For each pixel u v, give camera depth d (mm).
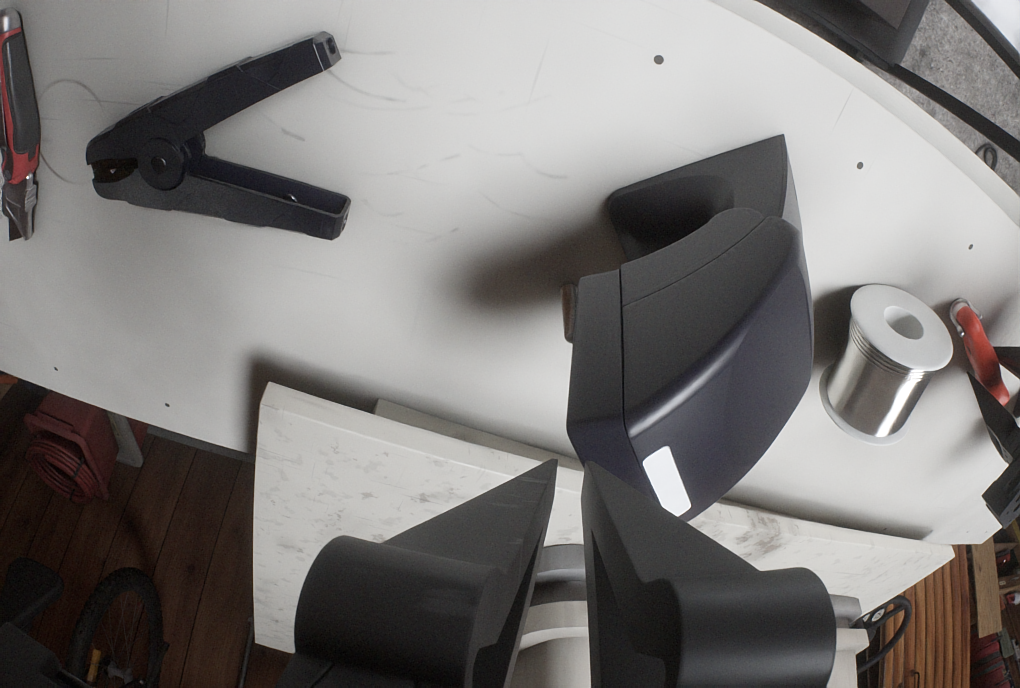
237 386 363
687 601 51
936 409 368
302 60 190
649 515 90
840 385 290
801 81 207
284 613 551
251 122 231
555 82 221
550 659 350
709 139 235
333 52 200
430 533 79
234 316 318
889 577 503
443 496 348
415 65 216
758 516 393
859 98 207
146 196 229
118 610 1484
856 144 225
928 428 386
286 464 332
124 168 221
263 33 200
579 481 349
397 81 221
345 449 317
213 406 380
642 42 205
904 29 763
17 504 1548
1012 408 369
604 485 106
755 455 192
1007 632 2305
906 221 252
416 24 202
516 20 201
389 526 380
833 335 316
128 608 1508
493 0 195
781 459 410
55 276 292
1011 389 350
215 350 339
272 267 293
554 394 359
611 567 85
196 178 225
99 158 211
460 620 51
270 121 232
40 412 1377
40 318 319
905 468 429
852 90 205
